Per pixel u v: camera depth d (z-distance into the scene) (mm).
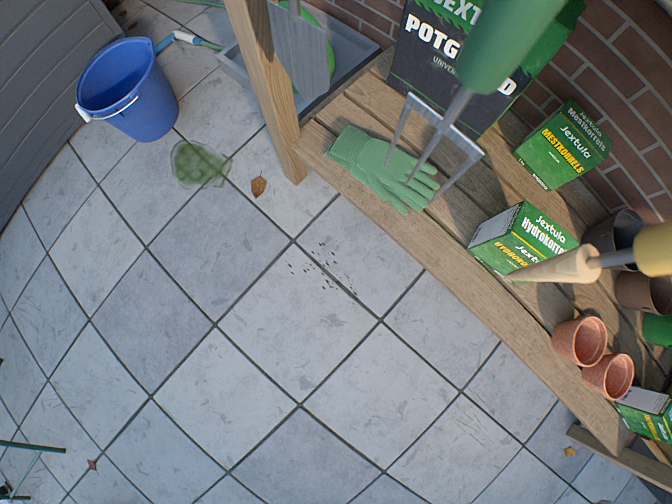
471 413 746
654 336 517
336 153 595
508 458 720
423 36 458
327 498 707
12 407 720
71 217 829
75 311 782
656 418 404
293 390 758
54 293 789
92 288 794
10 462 681
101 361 760
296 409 754
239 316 787
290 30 207
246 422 743
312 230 822
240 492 707
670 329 465
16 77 549
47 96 676
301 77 260
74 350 762
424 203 576
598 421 529
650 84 353
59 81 679
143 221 826
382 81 666
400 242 595
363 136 599
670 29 259
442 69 498
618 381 491
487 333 781
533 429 734
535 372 556
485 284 582
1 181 699
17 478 671
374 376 764
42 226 824
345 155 593
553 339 555
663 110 362
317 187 840
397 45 520
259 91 452
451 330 783
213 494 704
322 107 661
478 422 741
